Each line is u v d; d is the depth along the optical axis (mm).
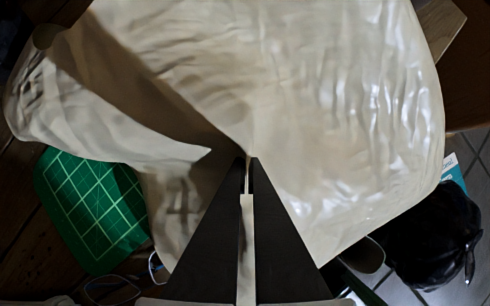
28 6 289
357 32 157
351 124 193
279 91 182
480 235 587
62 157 252
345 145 192
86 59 152
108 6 155
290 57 180
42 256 243
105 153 163
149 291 232
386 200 205
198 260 81
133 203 241
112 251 236
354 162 191
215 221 102
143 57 152
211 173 189
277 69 183
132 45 153
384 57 166
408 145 199
